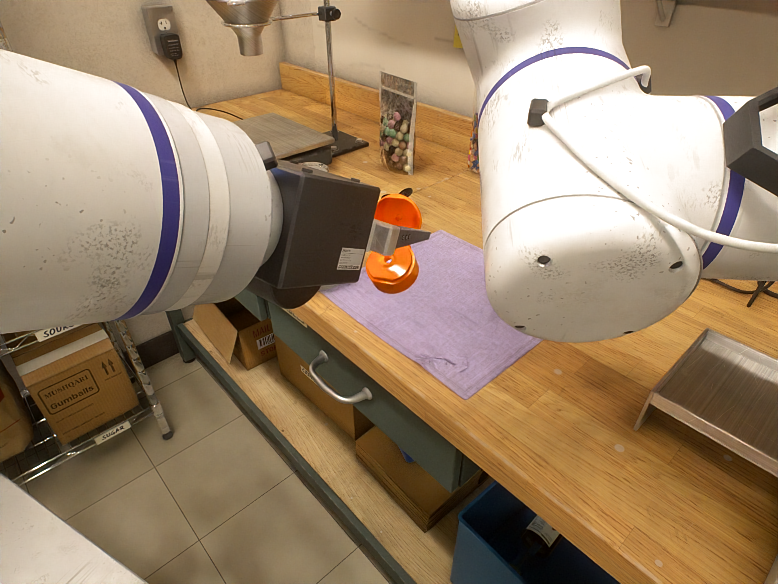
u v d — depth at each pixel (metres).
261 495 1.446
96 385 1.384
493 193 0.260
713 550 0.451
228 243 0.214
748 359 0.577
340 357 0.769
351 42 1.426
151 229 0.179
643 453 0.534
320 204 0.268
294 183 0.253
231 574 1.270
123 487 1.466
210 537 1.347
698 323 0.709
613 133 0.236
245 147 0.226
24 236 0.147
